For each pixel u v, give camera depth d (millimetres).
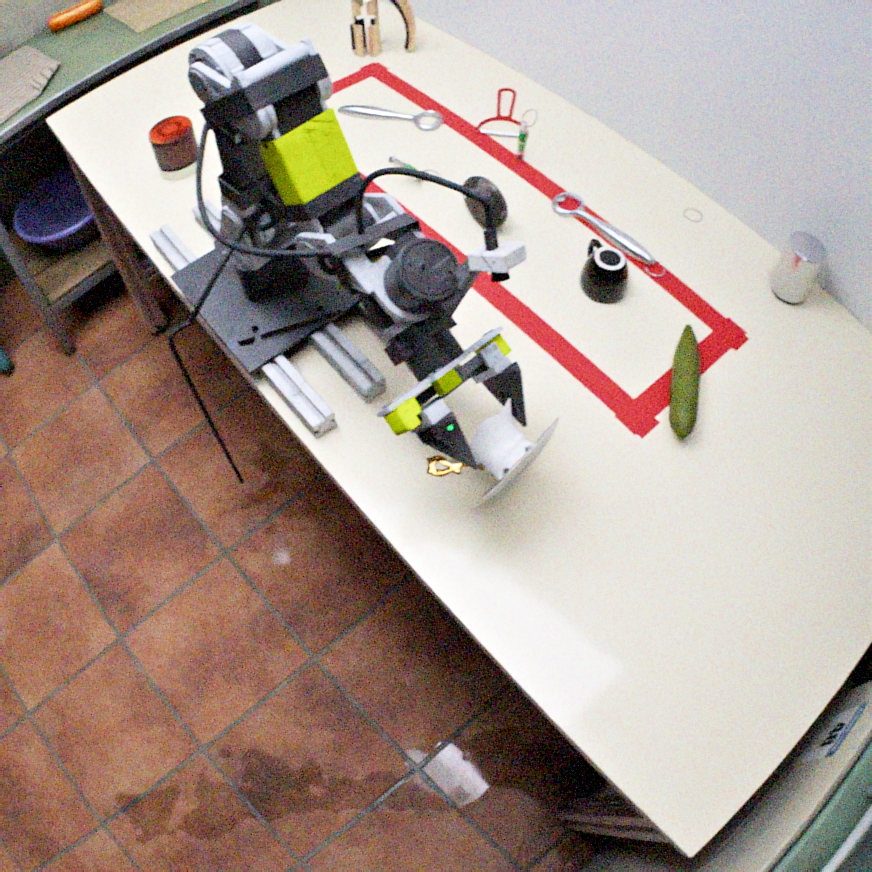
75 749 1279
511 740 1315
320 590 1463
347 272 630
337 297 875
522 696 1357
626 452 813
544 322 901
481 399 847
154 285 1861
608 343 886
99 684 1353
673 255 960
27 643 1387
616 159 1059
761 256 965
